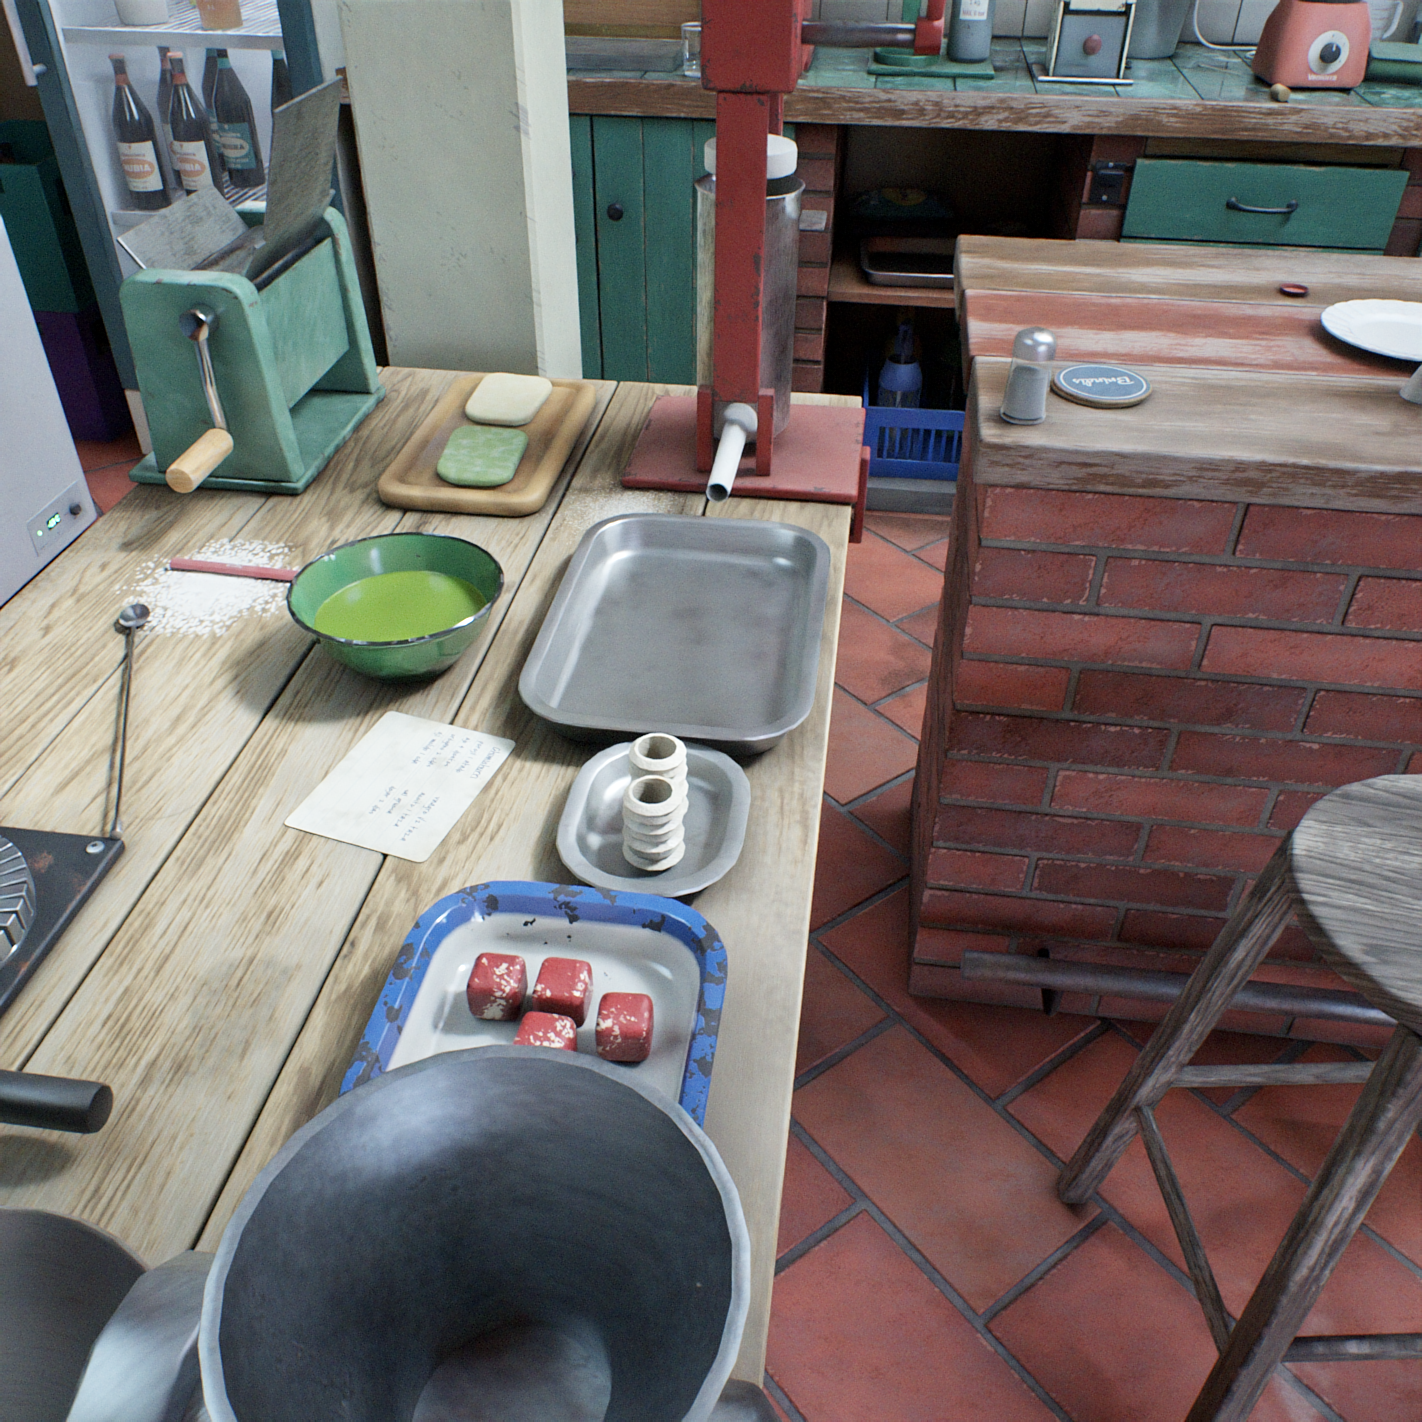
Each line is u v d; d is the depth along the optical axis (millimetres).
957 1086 1657
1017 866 1601
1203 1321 1410
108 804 798
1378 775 1443
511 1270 334
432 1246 327
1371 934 960
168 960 696
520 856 763
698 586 1009
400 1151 321
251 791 809
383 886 742
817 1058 1691
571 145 2490
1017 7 2756
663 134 2454
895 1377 1358
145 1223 571
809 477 1141
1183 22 2603
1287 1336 1083
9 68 3154
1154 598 1347
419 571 960
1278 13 2368
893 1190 1536
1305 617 1336
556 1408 331
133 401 2972
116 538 1068
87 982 683
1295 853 1034
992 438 1099
